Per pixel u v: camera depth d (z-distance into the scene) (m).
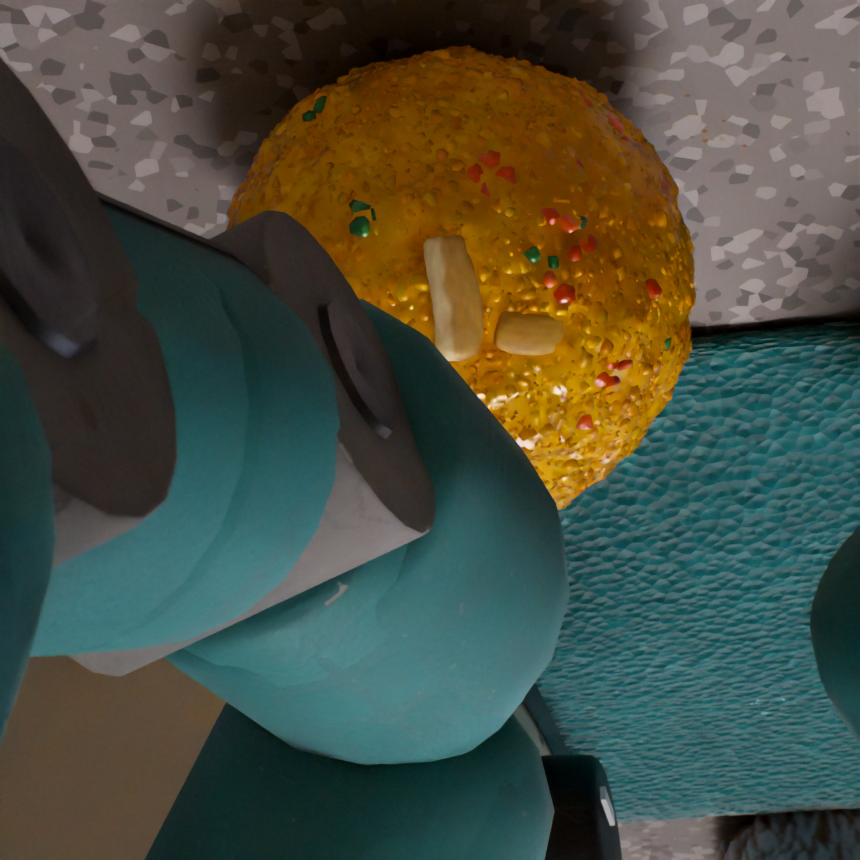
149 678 0.251
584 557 0.282
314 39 0.203
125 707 0.249
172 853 0.135
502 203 0.181
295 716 0.123
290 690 0.120
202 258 0.095
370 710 0.123
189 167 0.218
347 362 0.108
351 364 0.109
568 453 0.190
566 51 0.206
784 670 0.314
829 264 0.237
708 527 0.280
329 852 0.130
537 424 0.186
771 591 0.294
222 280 0.094
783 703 0.326
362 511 0.105
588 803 0.270
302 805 0.131
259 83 0.208
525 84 0.191
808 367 0.252
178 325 0.083
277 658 0.115
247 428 0.091
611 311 0.185
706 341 0.247
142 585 0.086
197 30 0.201
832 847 0.364
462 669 0.124
